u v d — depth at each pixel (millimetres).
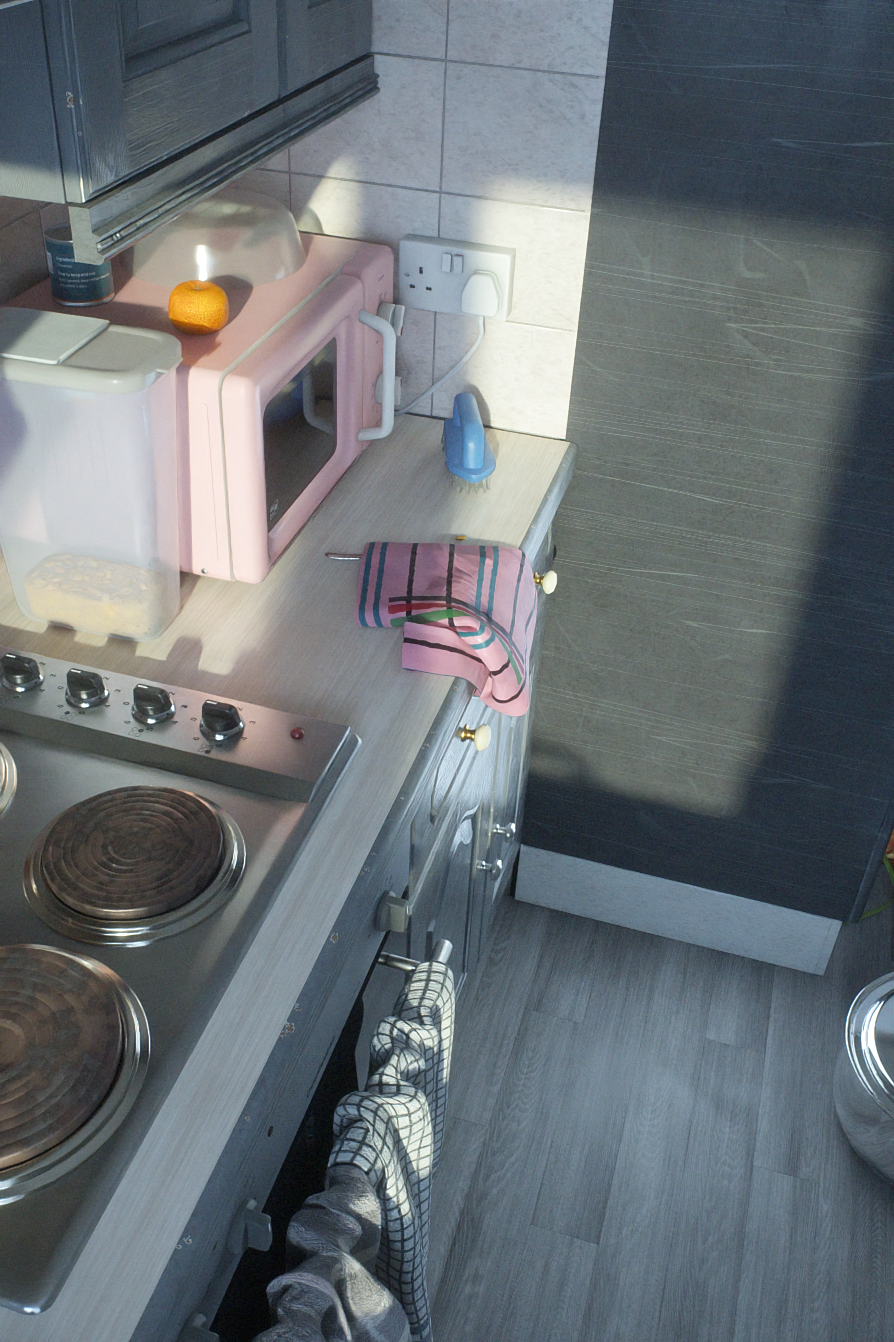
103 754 1130
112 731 1138
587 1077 1941
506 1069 1947
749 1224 1754
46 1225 773
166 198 1053
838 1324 1643
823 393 1550
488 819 1708
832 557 1673
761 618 1759
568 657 1896
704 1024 2032
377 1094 1096
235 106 1154
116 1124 828
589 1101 1907
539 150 1481
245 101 1172
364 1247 1053
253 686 1227
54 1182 795
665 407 1622
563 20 1391
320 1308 959
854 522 1636
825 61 1339
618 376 1616
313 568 1405
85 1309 735
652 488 1693
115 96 955
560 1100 1906
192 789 1100
